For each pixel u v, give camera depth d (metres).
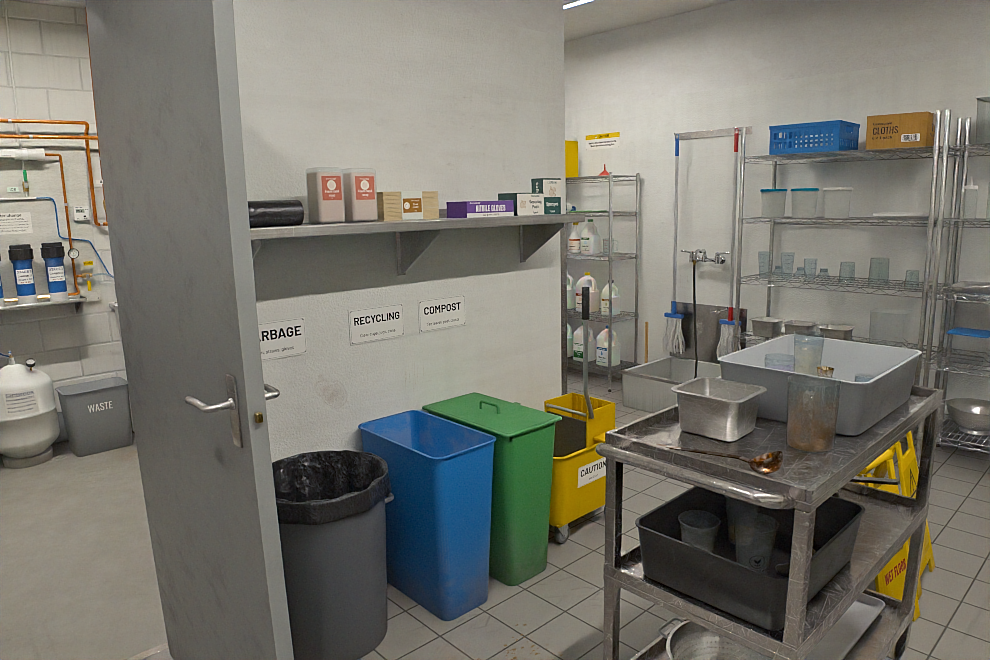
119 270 1.809
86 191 4.071
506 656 2.087
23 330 3.943
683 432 1.526
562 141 3.050
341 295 2.377
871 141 3.438
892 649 1.840
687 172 4.696
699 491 1.689
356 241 2.391
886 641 1.681
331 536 1.950
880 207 3.797
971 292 3.186
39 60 3.814
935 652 2.003
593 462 2.788
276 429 2.269
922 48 3.504
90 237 4.120
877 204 3.807
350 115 2.311
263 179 2.130
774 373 1.556
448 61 2.564
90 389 4.086
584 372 2.711
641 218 5.041
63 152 3.955
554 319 3.162
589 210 5.022
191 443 1.583
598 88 5.149
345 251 2.366
